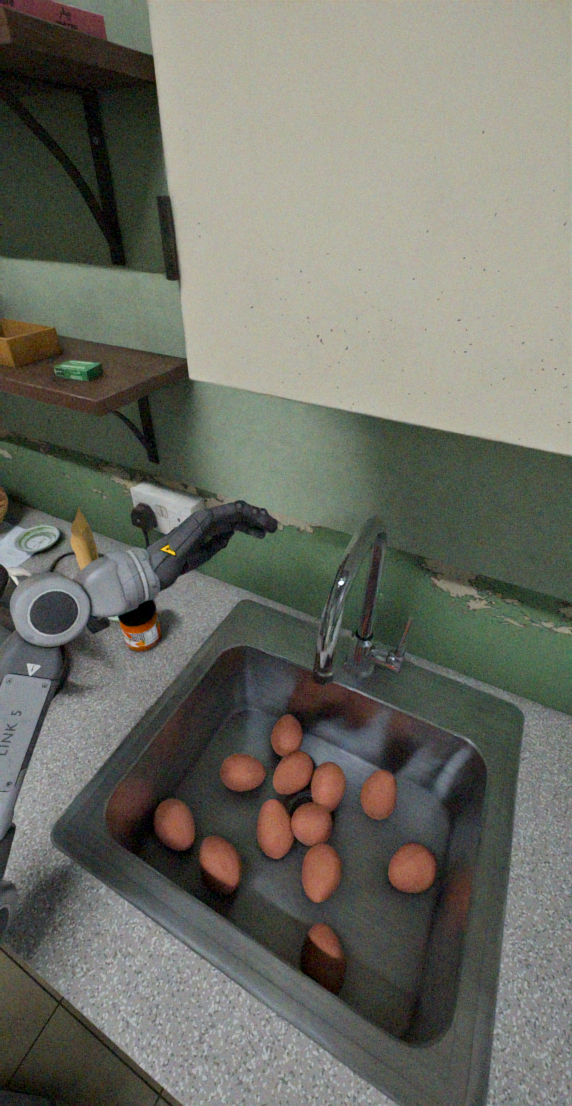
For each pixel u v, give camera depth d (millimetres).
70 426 940
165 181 586
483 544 650
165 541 499
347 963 621
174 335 704
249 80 252
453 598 723
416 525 684
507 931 519
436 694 761
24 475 1125
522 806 626
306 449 703
